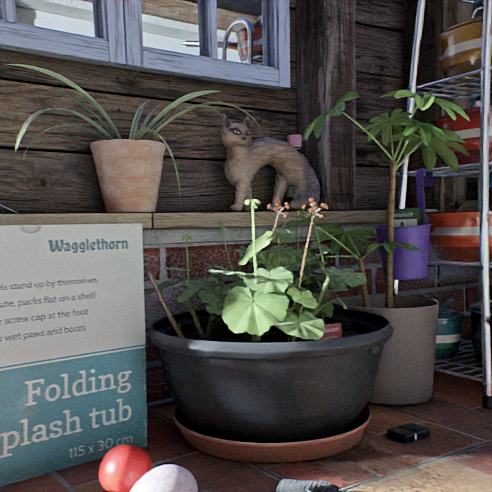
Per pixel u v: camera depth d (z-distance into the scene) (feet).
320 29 4.671
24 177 3.753
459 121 4.019
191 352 2.824
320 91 4.692
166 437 3.279
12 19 3.580
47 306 2.867
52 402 2.893
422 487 2.631
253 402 2.807
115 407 3.067
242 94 4.633
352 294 4.832
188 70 4.205
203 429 3.052
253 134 4.702
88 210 3.975
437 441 3.165
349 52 4.785
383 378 3.699
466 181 5.695
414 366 3.700
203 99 4.442
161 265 3.887
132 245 3.096
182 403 3.057
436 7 5.313
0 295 2.753
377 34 5.423
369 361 2.979
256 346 2.710
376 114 5.440
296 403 2.810
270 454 2.869
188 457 2.997
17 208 3.733
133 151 3.664
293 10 4.897
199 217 3.982
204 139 4.456
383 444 3.121
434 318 3.774
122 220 3.681
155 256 3.851
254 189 4.716
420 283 5.271
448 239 4.097
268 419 2.826
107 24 3.884
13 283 2.782
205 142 4.461
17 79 3.732
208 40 4.332
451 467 2.850
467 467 2.862
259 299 2.850
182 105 4.351
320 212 4.579
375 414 3.585
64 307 2.911
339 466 2.840
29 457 2.845
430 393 3.823
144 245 3.818
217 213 4.061
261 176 4.751
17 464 2.817
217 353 2.751
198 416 2.989
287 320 2.795
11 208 3.714
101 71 4.011
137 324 3.121
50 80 3.832
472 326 4.236
